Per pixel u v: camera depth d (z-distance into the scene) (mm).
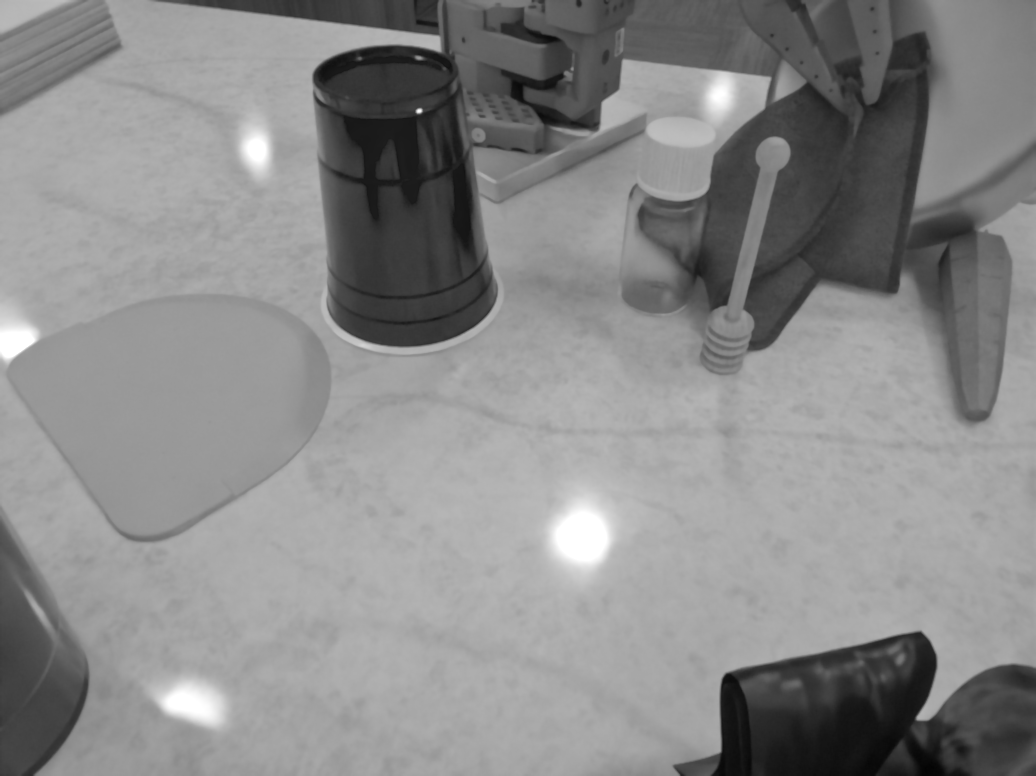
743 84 585
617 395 335
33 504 290
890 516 288
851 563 272
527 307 380
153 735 227
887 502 292
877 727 170
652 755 224
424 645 249
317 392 332
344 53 318
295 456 308
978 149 351
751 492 296
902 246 368
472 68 484
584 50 423
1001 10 347
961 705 196
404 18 2212
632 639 251
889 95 361
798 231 379
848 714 168
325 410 327
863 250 377
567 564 272
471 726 230
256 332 360
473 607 259
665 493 295
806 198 384
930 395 336
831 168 381
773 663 173
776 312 374
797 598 262
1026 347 360
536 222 439
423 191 309
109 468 299
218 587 264
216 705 234
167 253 414
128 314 370
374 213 312
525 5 454
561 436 317
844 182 366
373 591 263
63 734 224
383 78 308
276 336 358
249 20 685
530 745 226
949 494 295
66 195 458
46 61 566
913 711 178
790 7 353
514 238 426
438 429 319
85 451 305
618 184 471
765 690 166
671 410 328
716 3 3373
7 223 435
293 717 232
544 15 436
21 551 199
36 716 208
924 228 374
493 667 243
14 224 434
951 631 253
